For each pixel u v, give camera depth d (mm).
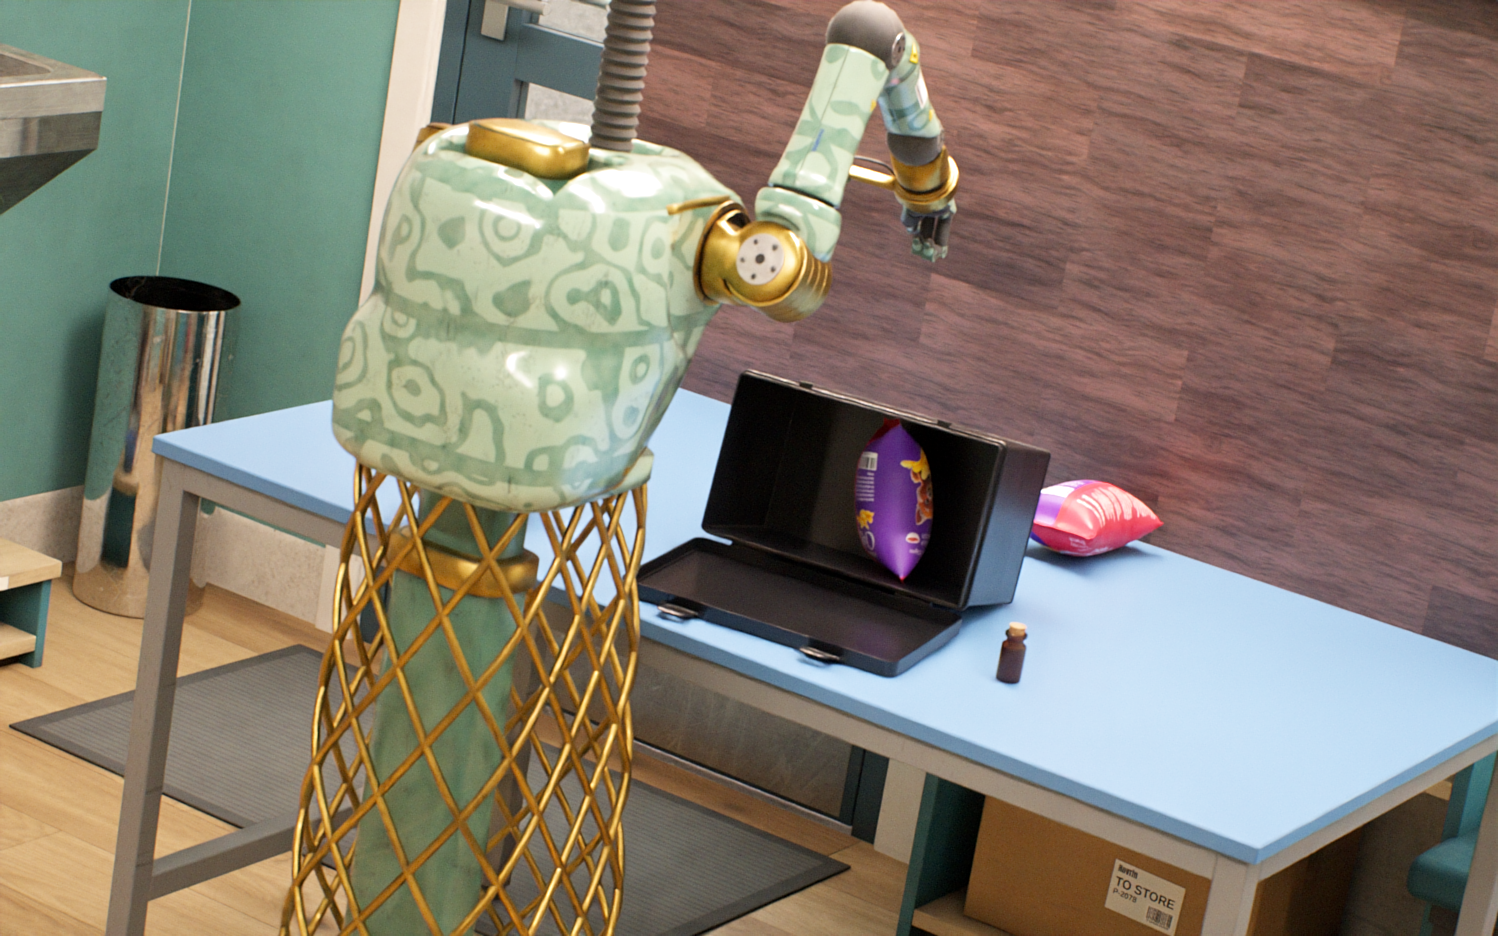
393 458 3306
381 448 3310
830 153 3363
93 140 5020
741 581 3800
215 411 5540
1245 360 4125
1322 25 4015
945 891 4793
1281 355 4101
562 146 3266
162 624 4024
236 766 5065
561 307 3237
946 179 3652
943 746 3498
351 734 5255
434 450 3279
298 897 3477
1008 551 3847
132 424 5496
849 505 3974
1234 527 4164
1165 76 4125
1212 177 4113
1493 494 3991
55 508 5719
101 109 5012
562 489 3281
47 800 4853
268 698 5337
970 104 4264
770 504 4009
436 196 3245
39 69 5016
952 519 3928
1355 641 3997
